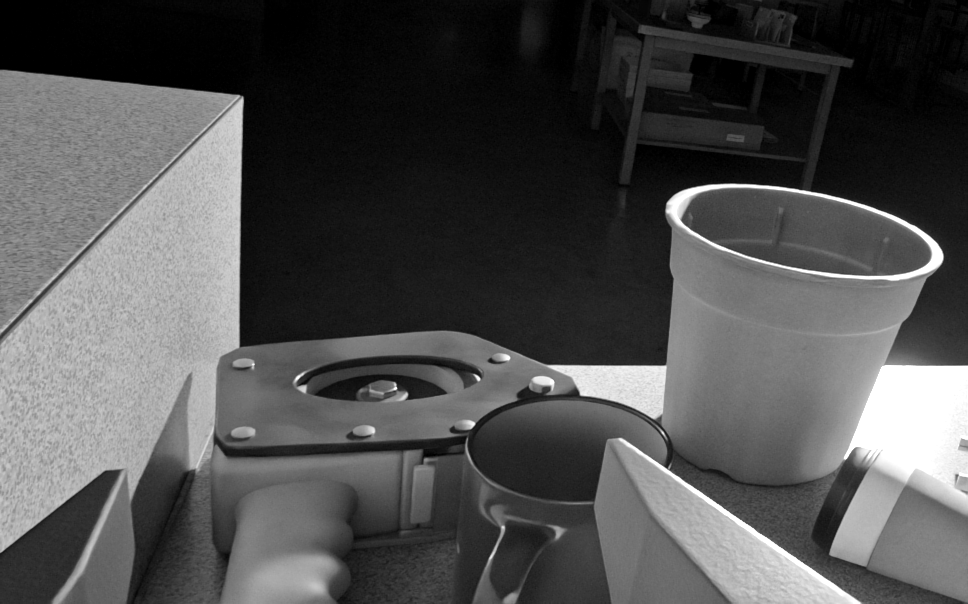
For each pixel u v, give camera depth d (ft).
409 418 1.314
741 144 13.811
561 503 1.039
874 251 1.921
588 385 1.909
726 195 1.869
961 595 1.418
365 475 1.254
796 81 27.914
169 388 1.212
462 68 18.907
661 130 13.204
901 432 2.006
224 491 1.159
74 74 12.527
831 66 13.637
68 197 0.972
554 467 1.305
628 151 12.913
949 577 1.404
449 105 15.544
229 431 1.184
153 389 1.135
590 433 1.297
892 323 1.623
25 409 0.746
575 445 1.301
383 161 11.810
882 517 1.421
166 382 1.195
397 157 12.105
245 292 7.567
